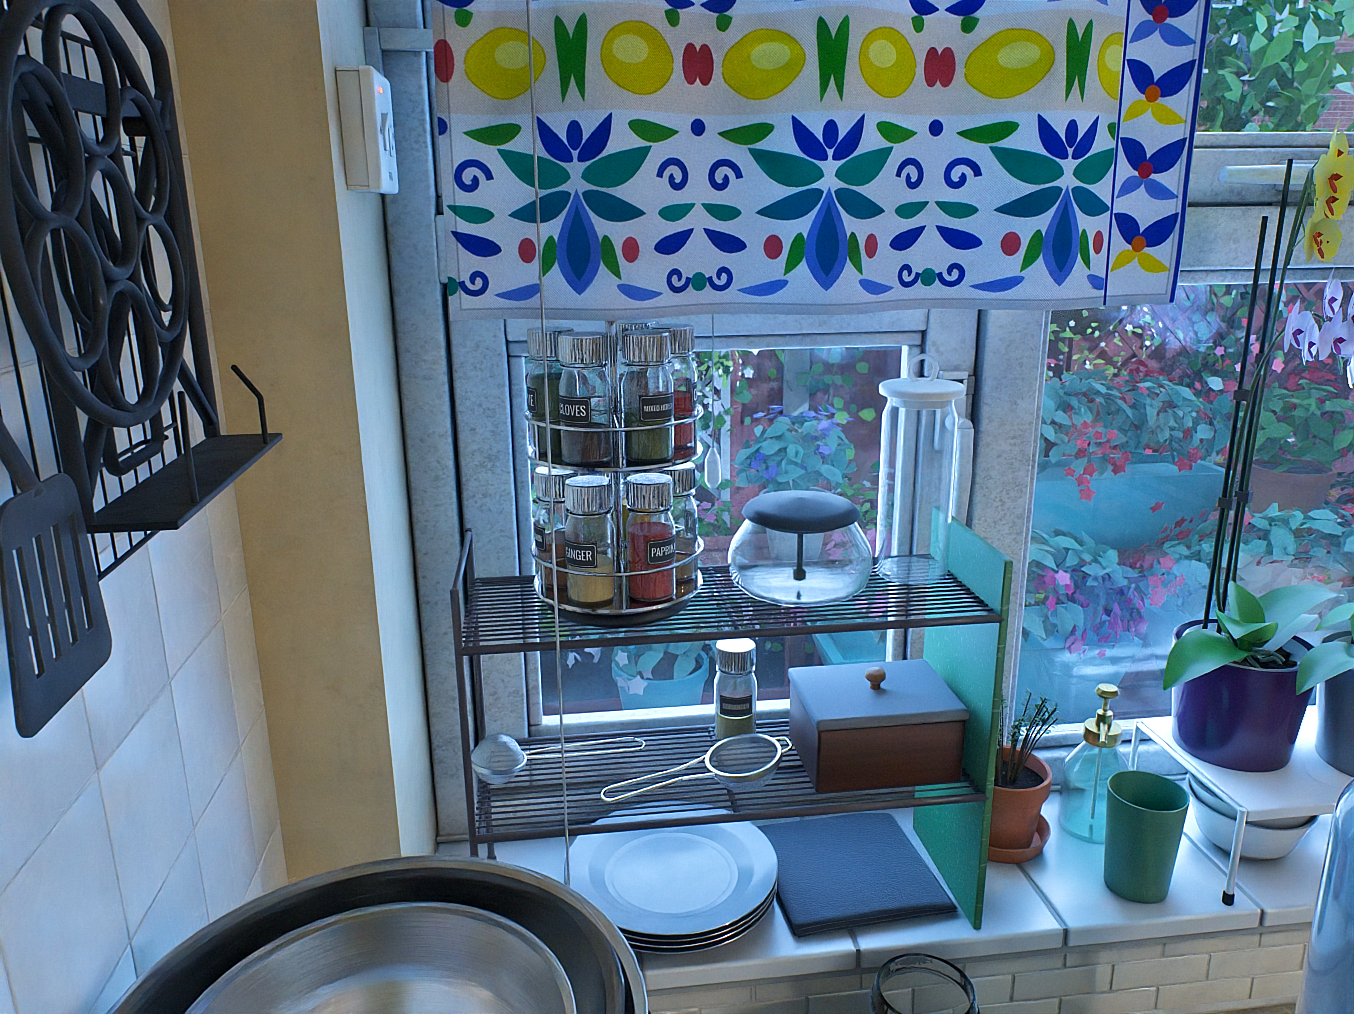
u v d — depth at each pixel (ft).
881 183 2.437
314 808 2.678
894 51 2.375
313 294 2.323
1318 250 2.750
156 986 1.555
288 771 2.639
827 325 3.214
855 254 2.433
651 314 2.421
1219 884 3.220
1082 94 2.404
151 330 1.450
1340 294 3.043
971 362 3.310
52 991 1.474
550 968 1.599
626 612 2.633
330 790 2.670
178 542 2.043
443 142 2.320
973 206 2.521
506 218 2.401
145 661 1.855
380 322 2.799
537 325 3.096
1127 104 2.513
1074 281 2.525
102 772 1.664
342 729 2.627
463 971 1.724
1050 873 3.280
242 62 2.174
